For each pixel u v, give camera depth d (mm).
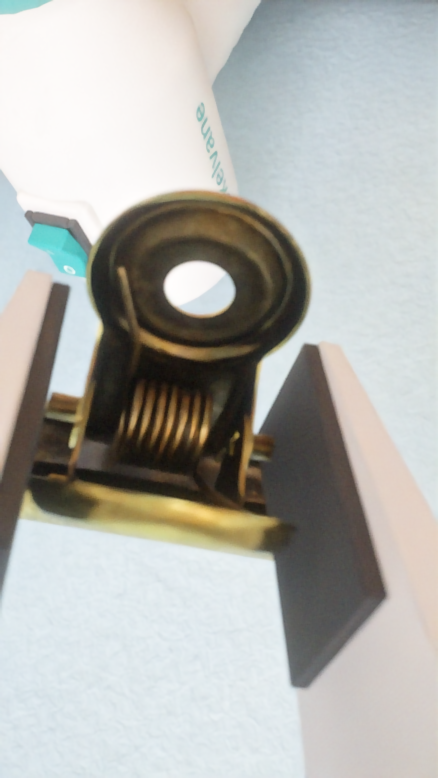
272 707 173
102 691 187
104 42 139
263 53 309
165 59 148
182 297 206
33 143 149
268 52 308
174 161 164
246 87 300
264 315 70
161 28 147
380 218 243
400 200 244
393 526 52
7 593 209
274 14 322
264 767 167
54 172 156
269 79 298
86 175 156
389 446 60
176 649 187
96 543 209
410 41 286
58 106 143
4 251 261
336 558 54
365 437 60
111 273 69
